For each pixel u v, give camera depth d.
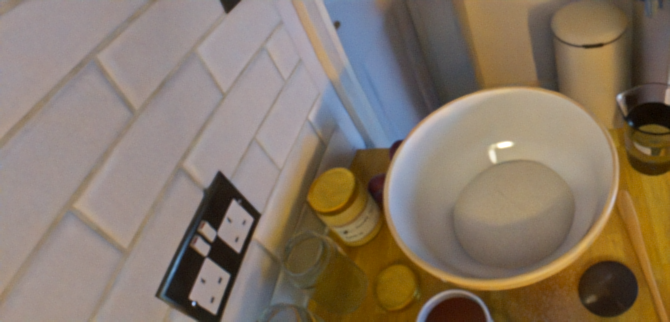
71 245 0.150
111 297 0.169
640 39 1.640
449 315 0.405
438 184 0.527
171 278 0.227
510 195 0.513
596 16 1.532
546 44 1.814
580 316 0.437
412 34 1.416
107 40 0.215
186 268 0.247
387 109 1.136
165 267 0.228
